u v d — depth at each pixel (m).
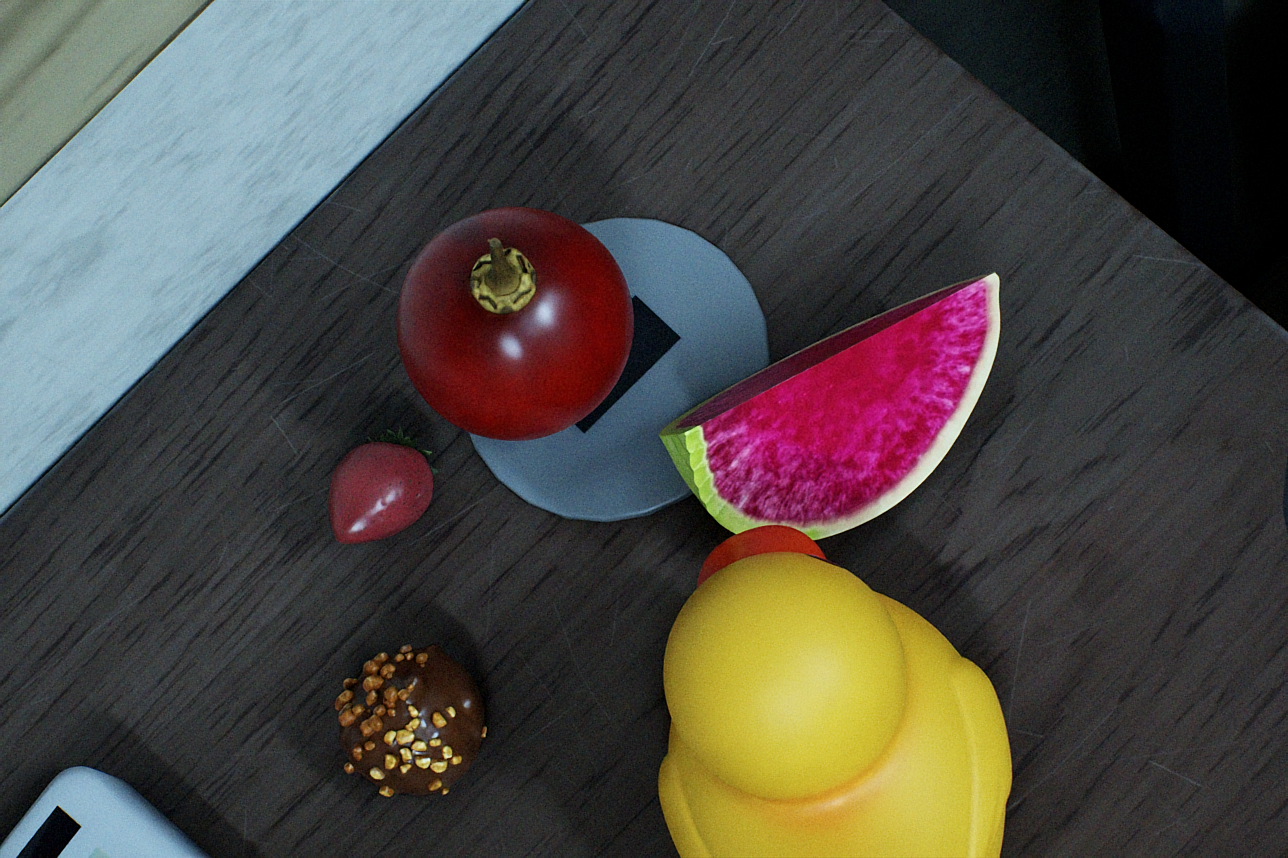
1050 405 0.527
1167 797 0.494
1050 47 0.857
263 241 0.592
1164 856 0.491
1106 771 0.499
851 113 0.562
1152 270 0.531
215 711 0.554
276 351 0.581
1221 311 0.524
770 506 0.507
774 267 0.555
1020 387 0.530
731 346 0.549
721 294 0.554
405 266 0.579
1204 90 0.823
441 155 0.587
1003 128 0.551
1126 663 0.505
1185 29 0.771
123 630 0.567
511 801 0.529
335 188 0.598
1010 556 0.519
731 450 0.494
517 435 0.518
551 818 0.526
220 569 0.566
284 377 0.578
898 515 0.528
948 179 0.551
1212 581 0.506
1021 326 0.535
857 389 0.502
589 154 0.576
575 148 0.578
